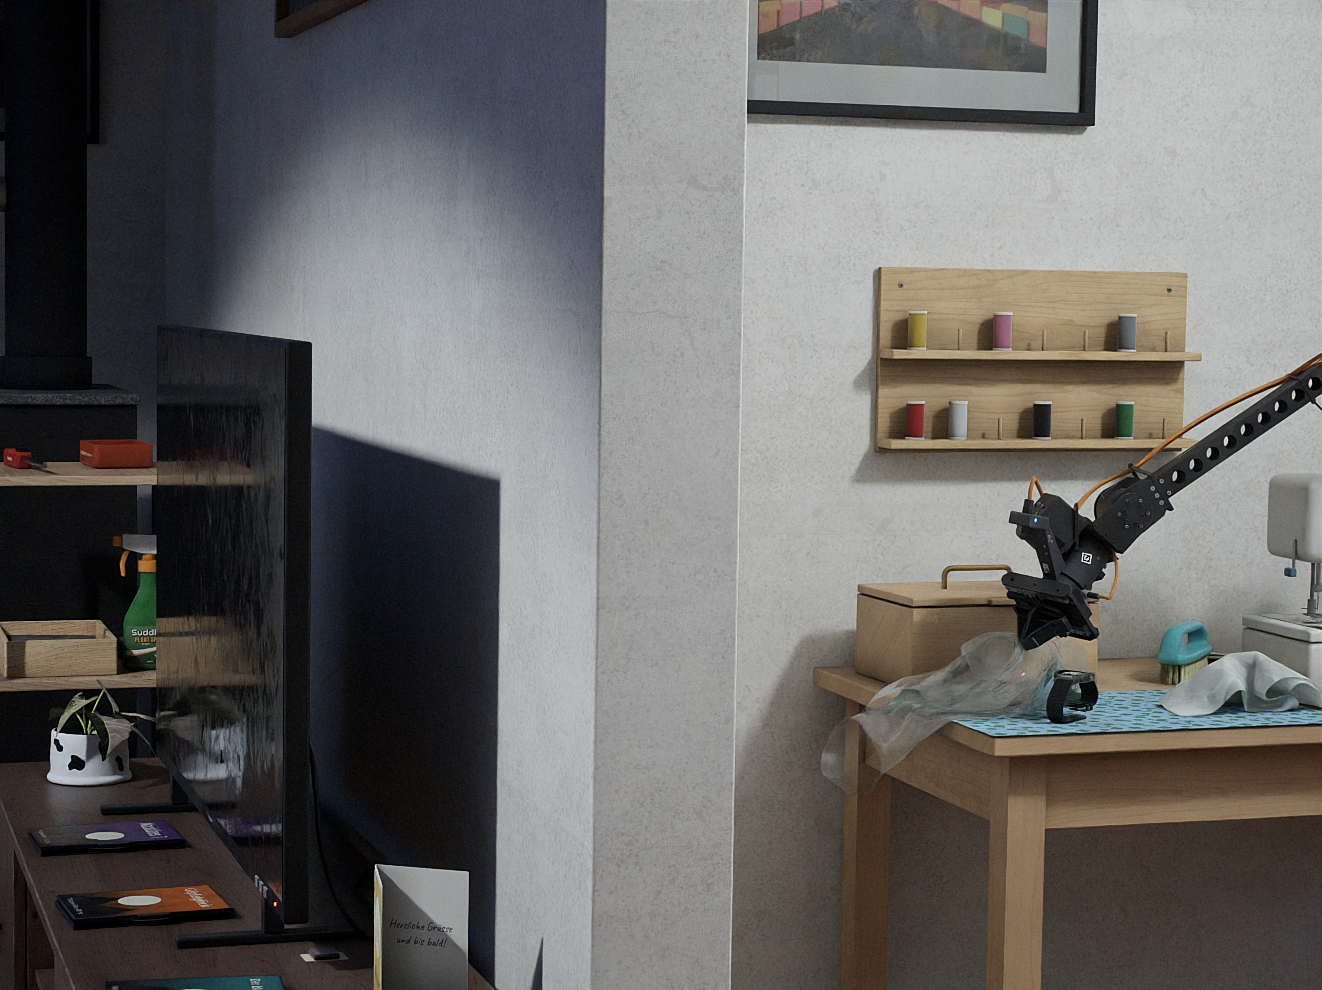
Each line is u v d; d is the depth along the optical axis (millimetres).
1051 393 3824
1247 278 3922
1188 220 3885
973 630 3551
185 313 5411
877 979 3727
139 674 4389
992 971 3281
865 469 3760
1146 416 3873
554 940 2800
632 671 2663
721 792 2702
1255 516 3957
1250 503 3953
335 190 3901
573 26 2705
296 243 4207
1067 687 3270
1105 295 3838
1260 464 3953
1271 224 3927
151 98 5667
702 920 2706
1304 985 4045
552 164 2783
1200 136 3881
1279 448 3960
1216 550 3941
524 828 2912
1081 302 3827
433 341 3309
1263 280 3931
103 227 5657
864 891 3711
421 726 3390
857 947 3714
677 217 2641
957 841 3848
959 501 3808
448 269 3230
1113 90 3832
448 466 3238
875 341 3750
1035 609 3373
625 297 2631
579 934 2710
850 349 3739
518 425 2923
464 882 2820
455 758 3215
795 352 3714
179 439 3728
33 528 4792
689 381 2658
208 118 5090
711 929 2710
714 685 2691
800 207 3700
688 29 2629
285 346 2920
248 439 3159
